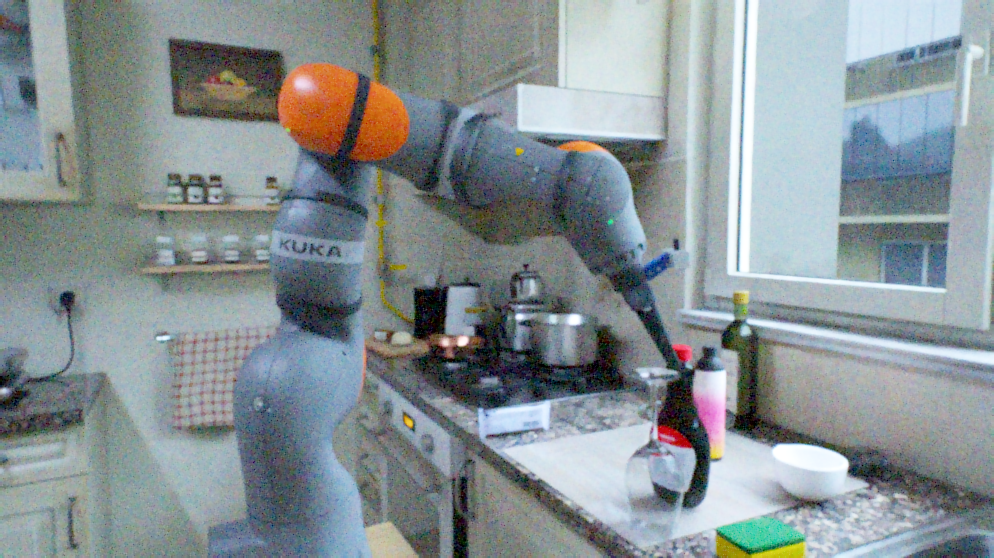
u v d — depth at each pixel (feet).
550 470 3.691
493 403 5.025
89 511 5.668
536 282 6.505
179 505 7.280
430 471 5.125
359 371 3.312
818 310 4.460
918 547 2.844
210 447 7.375
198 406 7.048
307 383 2.964
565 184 2.839
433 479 5.064
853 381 4.011
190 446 7.282
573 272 6.825
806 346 4.295
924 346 3.672
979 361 3.303
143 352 7.007
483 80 6.155
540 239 7.435
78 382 6.378
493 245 8.588
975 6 3.491
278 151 7.466
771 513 3.162
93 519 5.839
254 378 2.951
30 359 6.579
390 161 2.916
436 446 4.973
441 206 8.412
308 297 3.093
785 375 4.456
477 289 7.652
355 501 3.285
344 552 3.170
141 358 7.003
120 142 6.779
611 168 2.884
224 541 3.061
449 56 6.916
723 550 2.720
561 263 7.037
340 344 3.246
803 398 4.335
